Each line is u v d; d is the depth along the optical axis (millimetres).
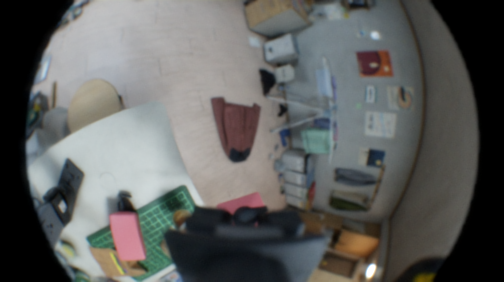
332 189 2117
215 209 92
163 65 814
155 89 809
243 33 1376
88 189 155
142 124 285
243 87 1485
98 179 185
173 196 359
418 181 762
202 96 1127
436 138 459
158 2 559
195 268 56
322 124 1731
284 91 2113
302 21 1249
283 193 2418
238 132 1445
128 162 259
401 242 633
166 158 345
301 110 2051
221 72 1240
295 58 1752
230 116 1336
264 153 1888
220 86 1256
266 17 1180
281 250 56
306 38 1491
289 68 1753
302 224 79
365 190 1650
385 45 798
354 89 1369
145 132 293
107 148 211
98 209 170
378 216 1509
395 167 1202
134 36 553
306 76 1768
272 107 1945
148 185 302
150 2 504
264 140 1862
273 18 1183
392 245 816
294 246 57
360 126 1482
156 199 316
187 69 976
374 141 1386
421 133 786
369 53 1014
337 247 1975
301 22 1279
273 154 2065
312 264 59
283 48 1463
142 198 285
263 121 1811
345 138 1700
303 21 1247
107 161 210
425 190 551
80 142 143
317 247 57
